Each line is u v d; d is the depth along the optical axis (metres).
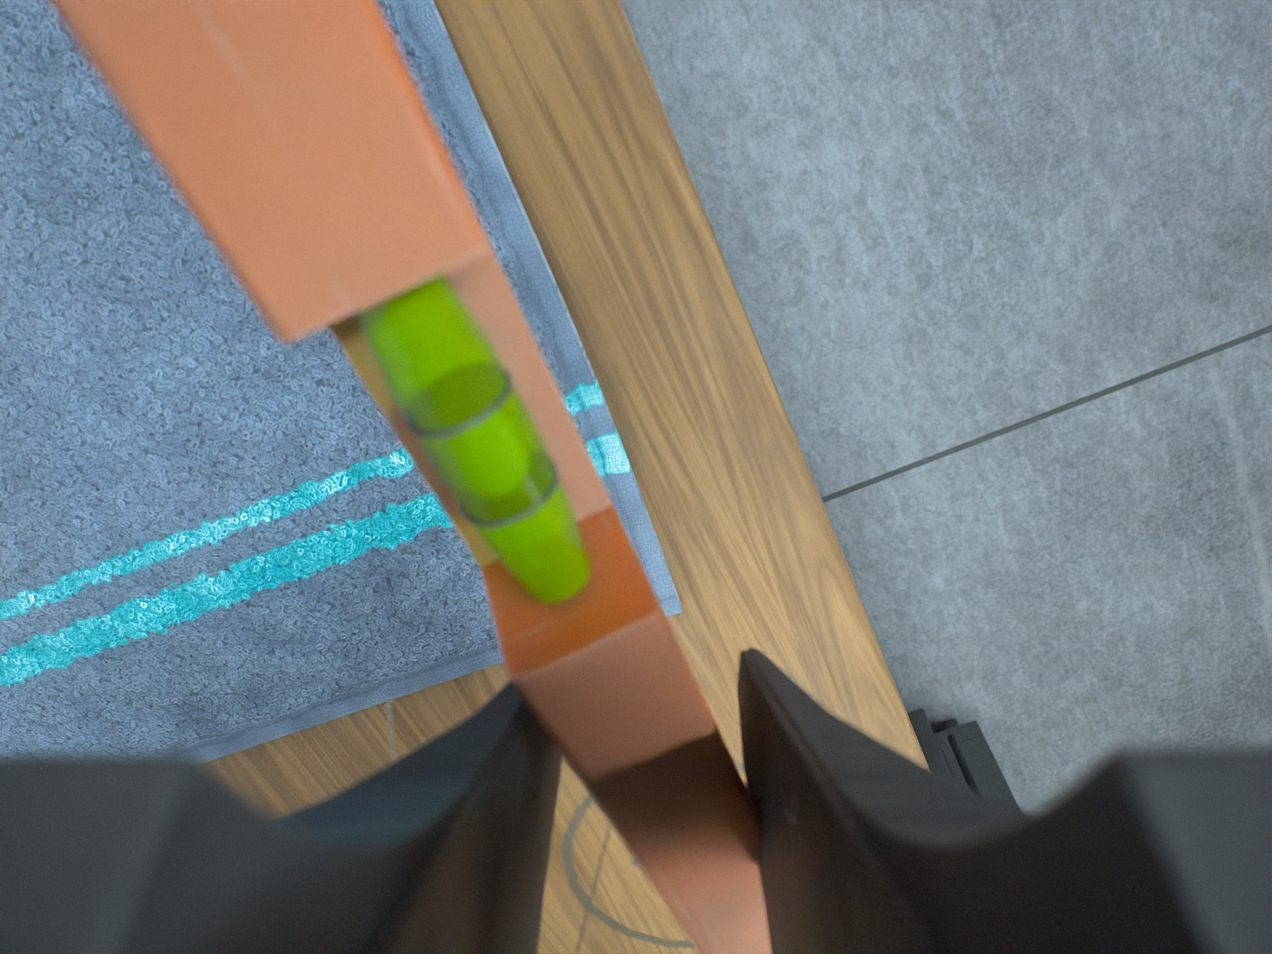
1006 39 1.025
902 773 0.089
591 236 0.220
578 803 0.296
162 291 0.222
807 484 0.248
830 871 0.086
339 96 0.062
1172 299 1.149
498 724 0.107
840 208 1.105
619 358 0.233
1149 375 1.191
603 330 0.230
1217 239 1.116
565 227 0.219
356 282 0.069
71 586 0.258
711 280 0.224
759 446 0.243
